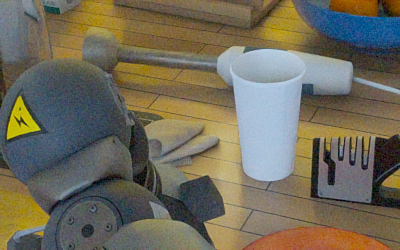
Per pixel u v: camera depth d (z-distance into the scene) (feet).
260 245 3.502
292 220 3.717
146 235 1.632
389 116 4.336
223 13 5.194
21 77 1.840
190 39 5.088
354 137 4.201
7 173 4.085
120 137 1.826
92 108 1.781
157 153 4.073
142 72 4.800
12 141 1.794
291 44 4.984
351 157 3.742
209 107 4.477
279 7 5.375
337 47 4.931
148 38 5.121
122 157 1.805
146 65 4.861
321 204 3.797
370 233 3.629
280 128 3.822
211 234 3.666
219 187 3.926
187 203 2.122
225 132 4.284
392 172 3.705
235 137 4.245
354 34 4.599
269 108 3.767
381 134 4.211
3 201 3.815
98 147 1.762
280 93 3.737
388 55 4.831
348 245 3.489
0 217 3.725
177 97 4.570
